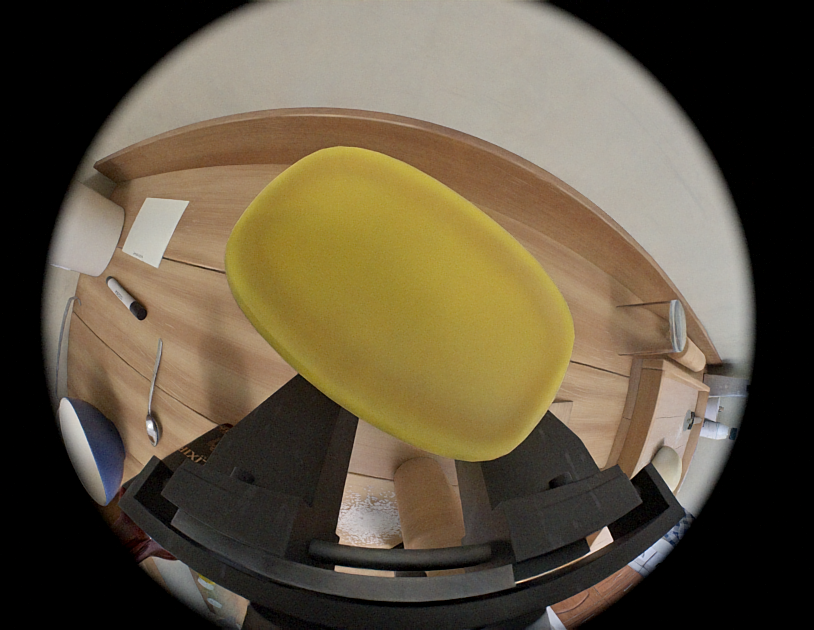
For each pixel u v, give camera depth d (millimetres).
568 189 129
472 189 173
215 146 134
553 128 90
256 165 175
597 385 193
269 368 161
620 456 170
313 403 64
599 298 203
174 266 156
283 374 162
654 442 186
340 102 112
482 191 172
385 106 114
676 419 202
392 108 115
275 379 161
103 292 134
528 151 121
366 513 156
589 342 196
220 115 106
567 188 129
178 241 158
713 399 180
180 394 146
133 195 149
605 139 73
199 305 158
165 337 149
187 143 118
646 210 102
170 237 157
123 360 136
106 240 119
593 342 197
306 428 54
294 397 66
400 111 117
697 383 174
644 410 161
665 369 151
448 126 123
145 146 96
